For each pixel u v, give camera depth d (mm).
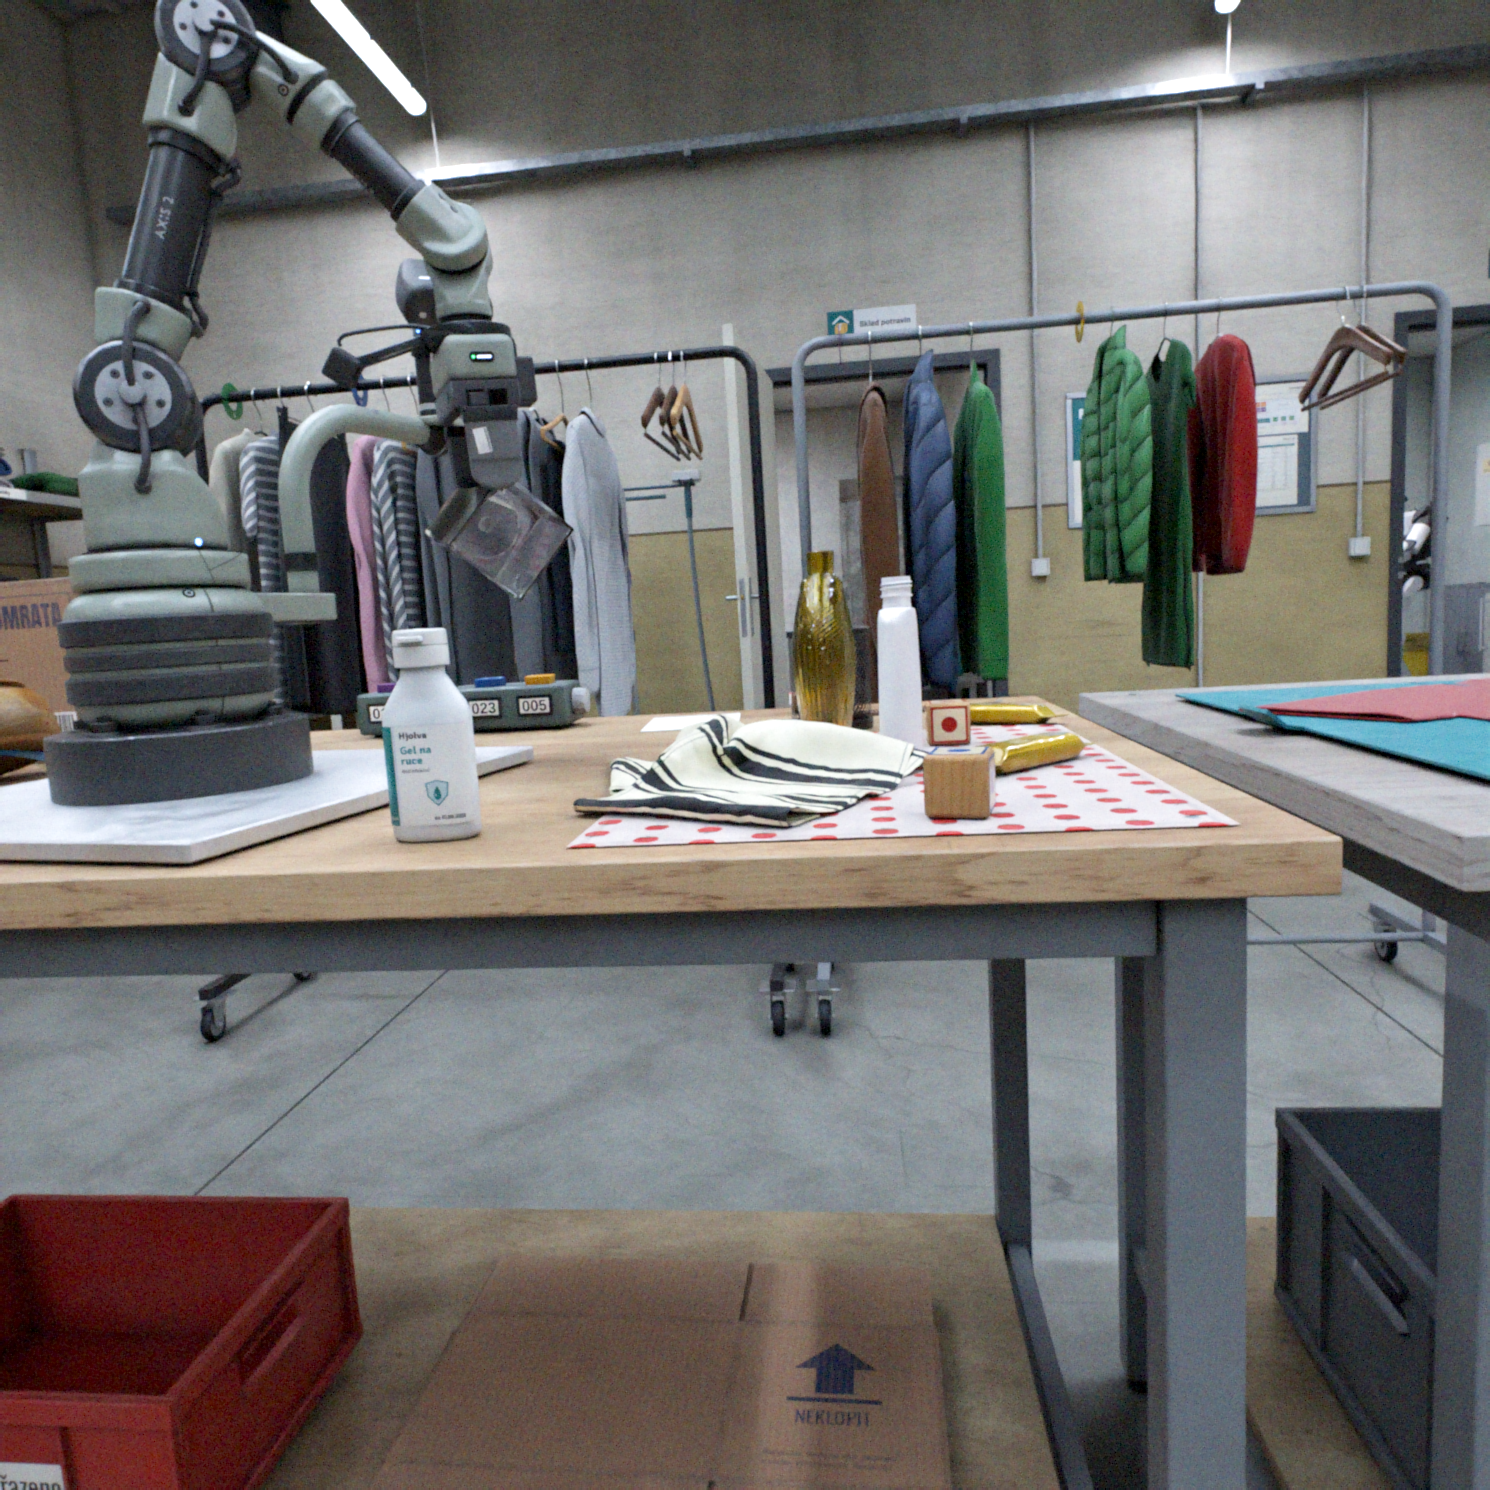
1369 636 4658
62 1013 2906
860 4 4561
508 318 4918
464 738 580
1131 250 4564
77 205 5029
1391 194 4417
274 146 4940
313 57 4865
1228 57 4325
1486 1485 532
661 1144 1974
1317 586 4656
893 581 778
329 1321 1082
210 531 755
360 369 828
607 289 4847
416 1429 964
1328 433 4568
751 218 4731
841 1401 967
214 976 3153
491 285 4907
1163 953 517
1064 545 4759
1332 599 4656
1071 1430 983
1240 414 2223
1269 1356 1037
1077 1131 1929
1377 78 4324
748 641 3964
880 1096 2114
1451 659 7455
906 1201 1735
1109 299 4600
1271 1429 948
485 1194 1836
